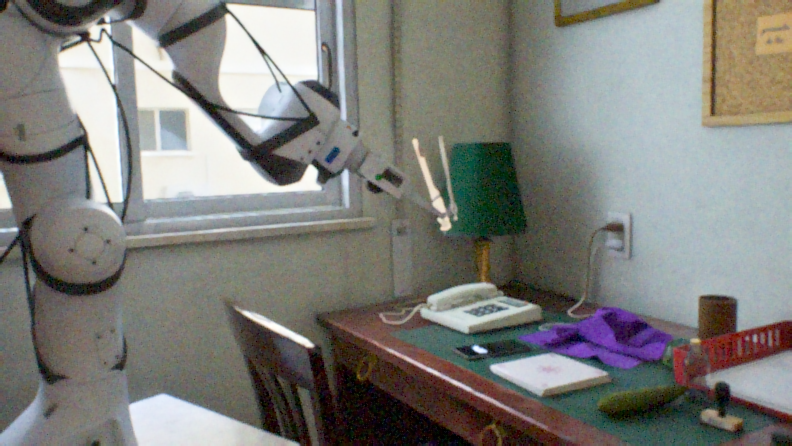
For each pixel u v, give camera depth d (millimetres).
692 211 1581
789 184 1378
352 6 1848
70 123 889
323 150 1177
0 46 831
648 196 1688
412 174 1975
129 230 1609
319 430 1099
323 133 1101
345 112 1862
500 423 1180
